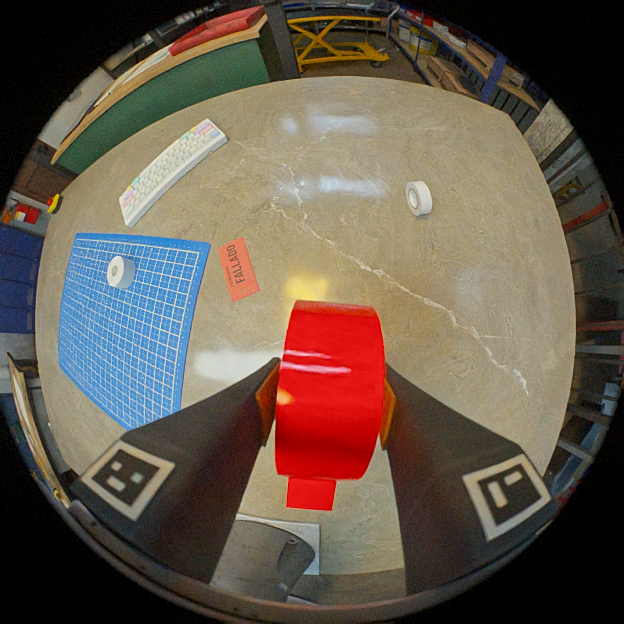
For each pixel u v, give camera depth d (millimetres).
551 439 286
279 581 212
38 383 520
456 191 356
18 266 968
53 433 485
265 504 364
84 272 451
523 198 333
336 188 381
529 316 325
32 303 1294
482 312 341
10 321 859
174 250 408
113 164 475
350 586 921
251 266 389
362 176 378
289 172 393
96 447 428
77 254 463
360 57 1023
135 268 420
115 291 426
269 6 143
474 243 348
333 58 1041
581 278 864
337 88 397
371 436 69
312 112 398
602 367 736
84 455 441
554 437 284
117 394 413
